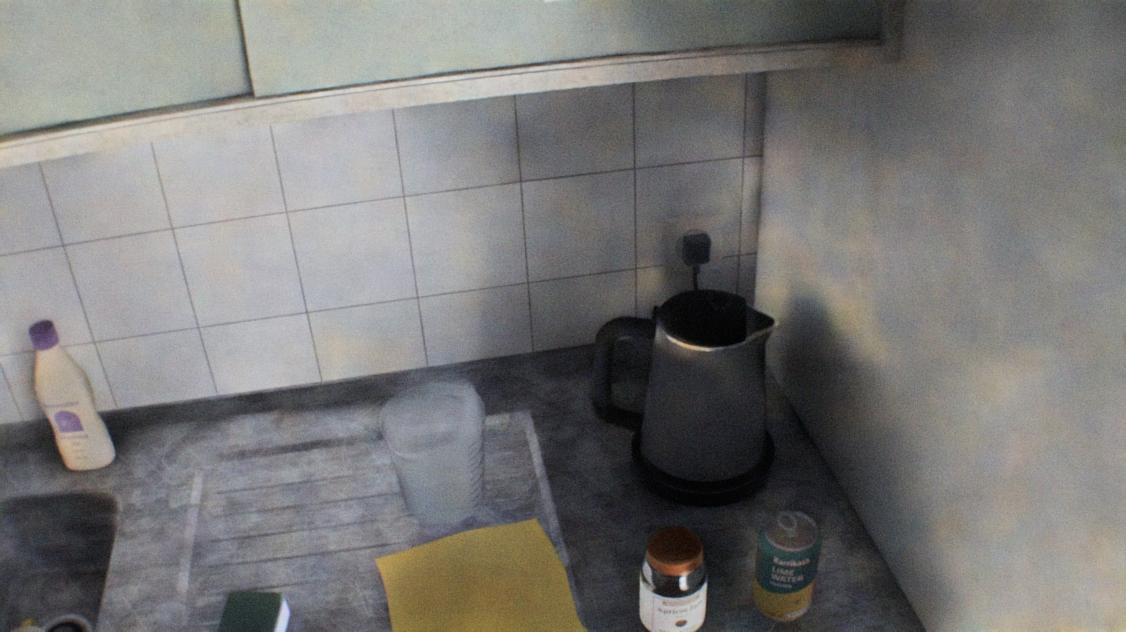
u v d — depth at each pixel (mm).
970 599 884
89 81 778
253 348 1310
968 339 845
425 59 817
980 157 783
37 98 774
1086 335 670
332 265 1269
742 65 864
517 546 1132
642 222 1324
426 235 1273
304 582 1092
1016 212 742
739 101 1257
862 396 1094
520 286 1340
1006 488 805
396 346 1352
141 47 774
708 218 1329
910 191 917
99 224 1174
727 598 1044
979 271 812
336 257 1265
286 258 1251
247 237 1225
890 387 1019
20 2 729
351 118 1172
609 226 1318
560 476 1228
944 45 809
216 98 815
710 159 1293
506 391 1384
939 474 928
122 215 1174
